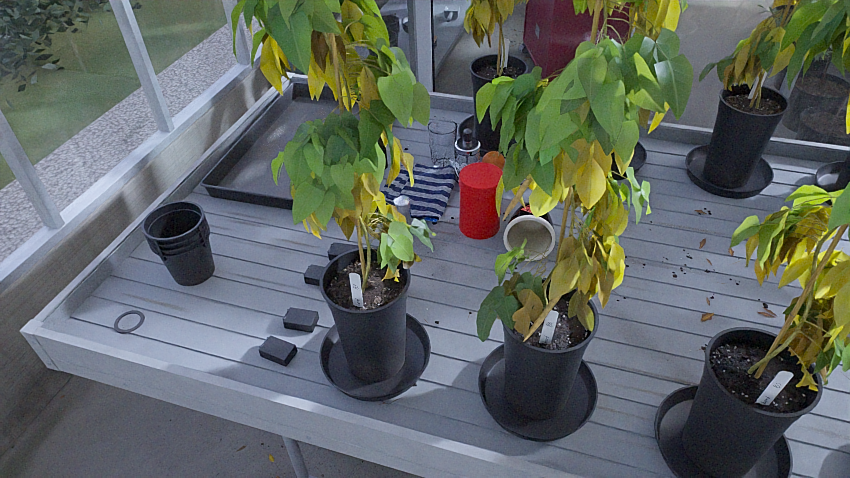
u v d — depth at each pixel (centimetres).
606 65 61.3
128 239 144.4
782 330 83.2
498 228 148.1
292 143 78.4
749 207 152.9
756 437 89.4
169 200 156.0
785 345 83.0
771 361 93.0
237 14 67.0
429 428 109.2
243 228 151.9
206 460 186.1
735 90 153.7
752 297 130.4
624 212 85.2
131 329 128.0
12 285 181.8
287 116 191.3
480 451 100.8
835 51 57.4
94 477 183.0
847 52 55.3
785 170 164.4
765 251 74.1
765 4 438.2
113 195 213.9
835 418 108.7
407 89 75.0
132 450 189.3
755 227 75.1
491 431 108.8
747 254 81.3
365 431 105.9
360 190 84.3
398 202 141.8
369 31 82.7
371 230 104.7
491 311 89.5
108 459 187.2
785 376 82.0
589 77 60.5
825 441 105.3
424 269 139.4
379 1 411.0
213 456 187.1
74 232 200.0
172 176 241.2
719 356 93.7
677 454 103.9
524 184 78.3
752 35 136.7
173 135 238.8
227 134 176.6
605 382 115.4
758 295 130.8
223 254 144.9
